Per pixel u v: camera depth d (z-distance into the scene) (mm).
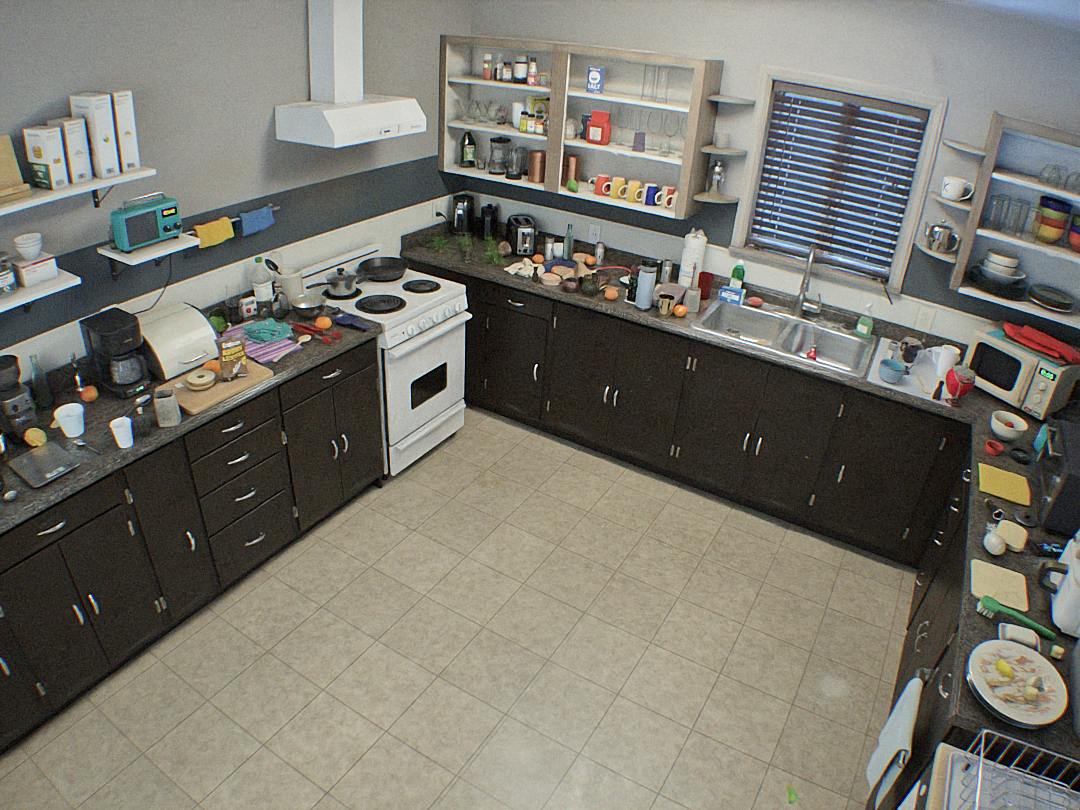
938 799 1277
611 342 3563
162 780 2071
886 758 1769
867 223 3299
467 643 2743
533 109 3763
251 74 2768
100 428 2248
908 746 1675
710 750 2371
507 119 4016
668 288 3591
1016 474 2355
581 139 3666
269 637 2672
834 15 2926
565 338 3698
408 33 3481
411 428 3546
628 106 3619
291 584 2935
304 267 3417
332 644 2677
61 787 1970
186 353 2615
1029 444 2579
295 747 2261
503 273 3774
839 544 3403
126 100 2130
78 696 2286
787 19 3041
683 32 3315
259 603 2822
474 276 3812
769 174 3459
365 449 3312
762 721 2485
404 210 3932
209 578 2652
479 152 4206
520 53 3798
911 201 3089
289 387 2752
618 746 2374
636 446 3745
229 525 2678
